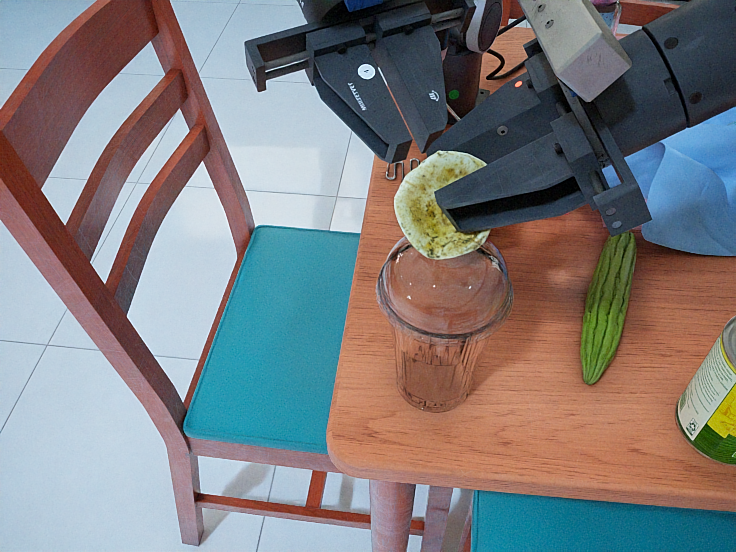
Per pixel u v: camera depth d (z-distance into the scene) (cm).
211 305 159.6
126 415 138.7
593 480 49.8
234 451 90.2
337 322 98.4
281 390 89.3
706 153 70.3
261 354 93.3
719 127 69.1
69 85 68.5
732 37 29.6
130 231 79.9
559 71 27.7
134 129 80.1
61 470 129.9
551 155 32.8
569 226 69.2
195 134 93.7
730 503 49.4
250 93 224.6
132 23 78.9
